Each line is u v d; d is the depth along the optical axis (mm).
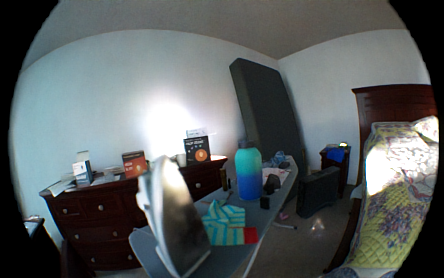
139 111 1099
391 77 591
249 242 303
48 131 473
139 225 687
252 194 527
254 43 1745
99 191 547
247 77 1512
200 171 944
